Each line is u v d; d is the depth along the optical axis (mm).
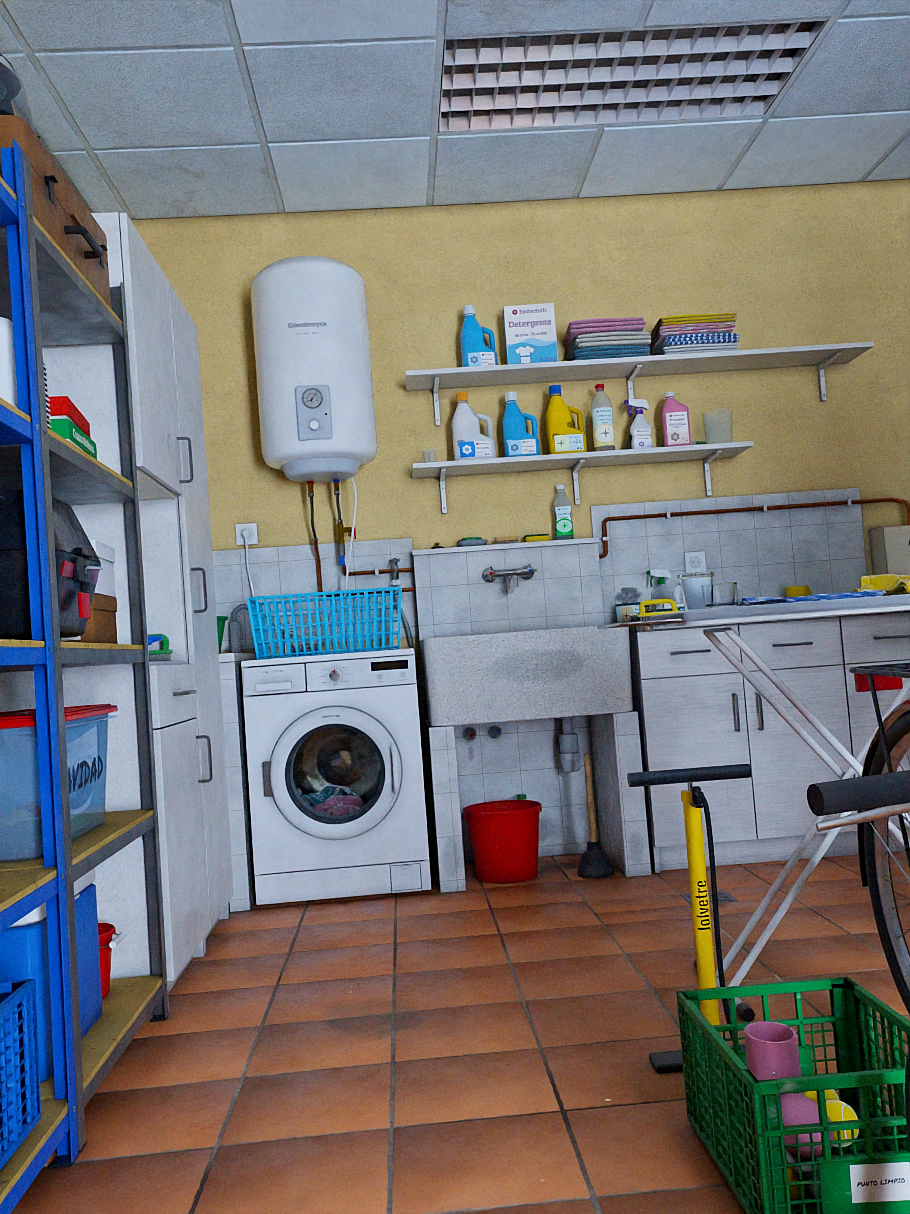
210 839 3268
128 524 2686
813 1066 2051
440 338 4425
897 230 4550
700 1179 1661
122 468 2691
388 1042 2335
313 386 3916
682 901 3373
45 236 2101
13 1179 1624
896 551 4338
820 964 2658
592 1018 2389
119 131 3663
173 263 4380
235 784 3712
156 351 2993
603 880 3746
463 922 3309
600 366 4242
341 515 4368
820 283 4522
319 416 3911
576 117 3819
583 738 4277
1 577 2013
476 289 4442
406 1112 1975
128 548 2683
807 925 3009
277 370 3957
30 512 1955
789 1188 1536
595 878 3788
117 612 2705
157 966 2639
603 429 4262
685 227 4502
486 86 3557
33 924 2007
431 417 4407
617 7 3164
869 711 3854
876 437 4504
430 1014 2494
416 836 3732
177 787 2855
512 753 4259
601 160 4141
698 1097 1769
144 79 3359
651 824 3813
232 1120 2001
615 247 4482
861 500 4447
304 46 3242
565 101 3711
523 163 4115
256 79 3400
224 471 4351
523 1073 2112
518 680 3776
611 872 3809
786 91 3744
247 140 3782
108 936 2472
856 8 3273
